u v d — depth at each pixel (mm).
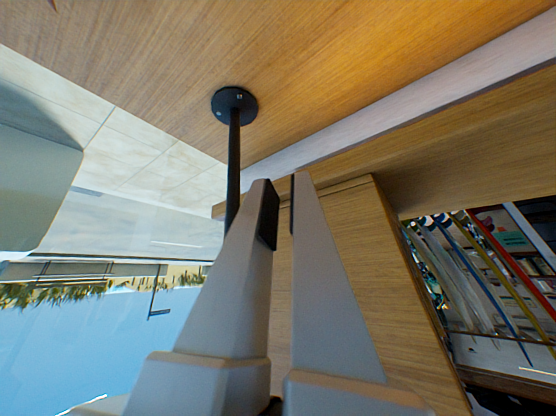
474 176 243
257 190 85
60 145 1531
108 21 204
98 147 1593
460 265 8147
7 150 1333
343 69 253
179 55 230
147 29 209
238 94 270
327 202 240
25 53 230
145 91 269
